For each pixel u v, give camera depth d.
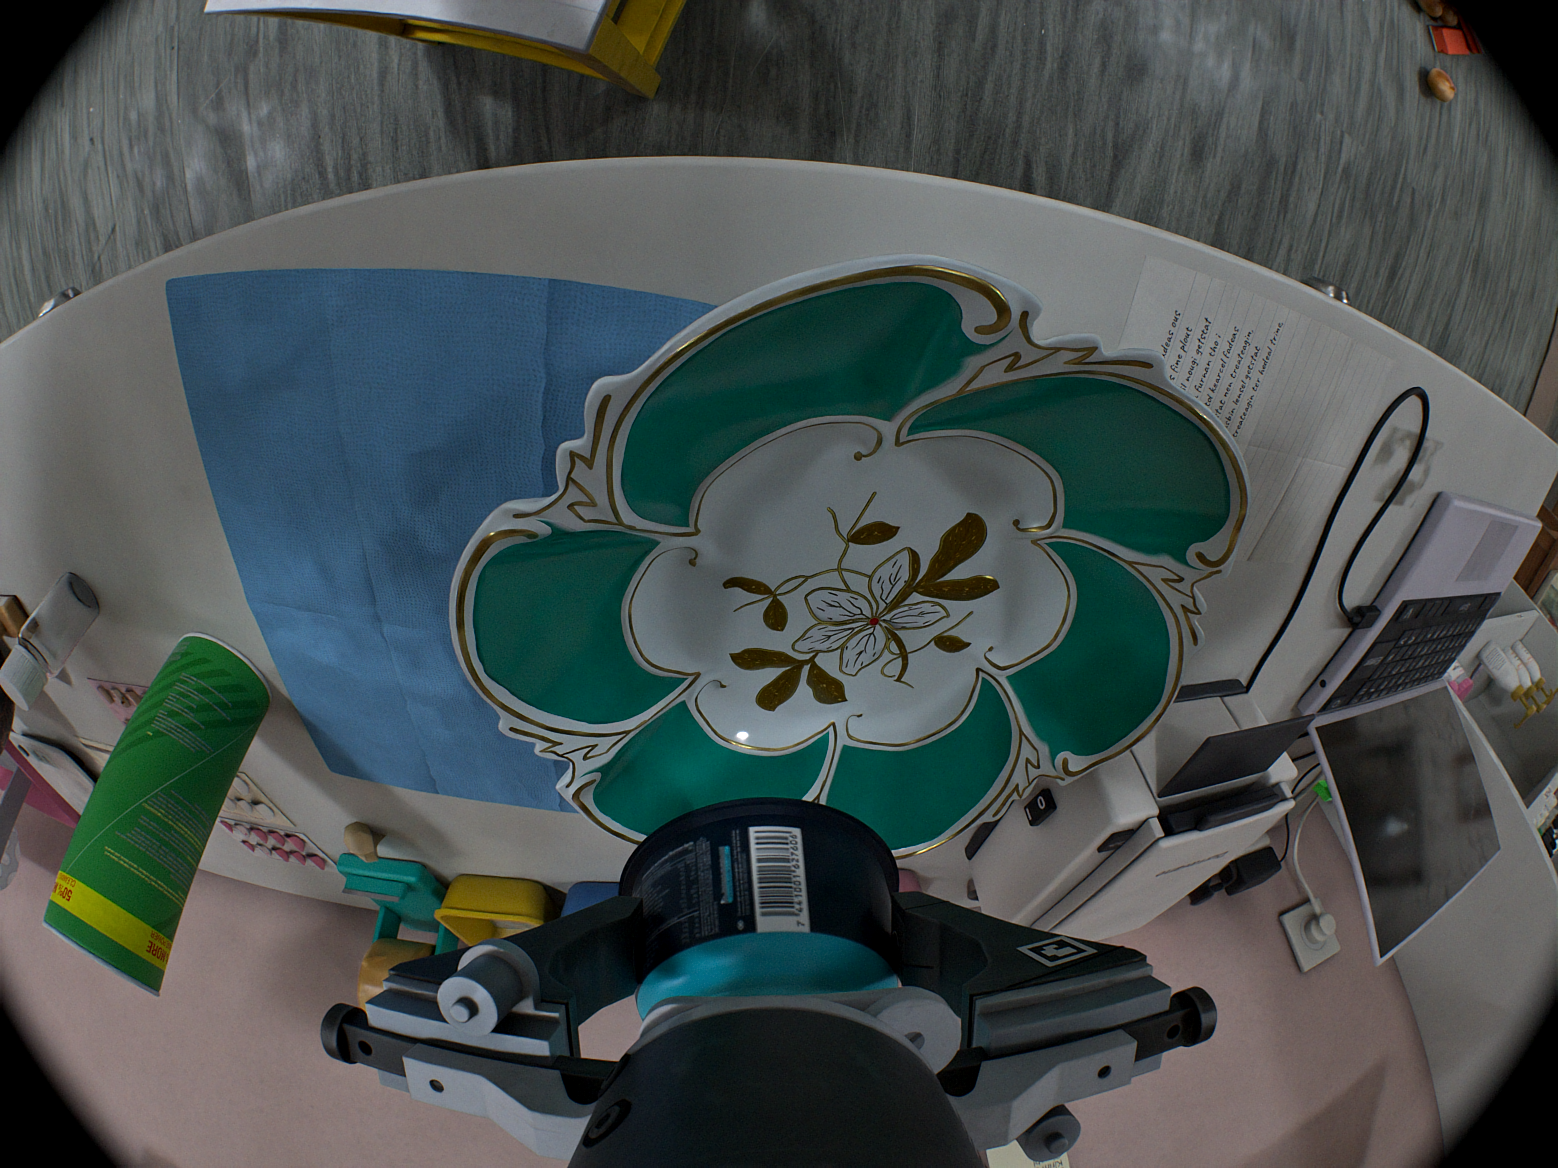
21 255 0.437
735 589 0.222
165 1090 0.241
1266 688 0.342
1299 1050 0.371
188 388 0.148
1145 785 0.260
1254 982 0.452
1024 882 0.327
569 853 0.382
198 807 0.183
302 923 0.456
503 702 0.187
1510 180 0.514
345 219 0.129
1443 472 0.225
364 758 0.296
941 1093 0.061
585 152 0.690
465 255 0.144
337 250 0.135
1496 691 0.710
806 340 0.131
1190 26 0.550
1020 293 0.114
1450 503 0.223
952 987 0.132
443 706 0.268
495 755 0.298
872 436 0.183
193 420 0.156
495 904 0.384
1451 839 0.276
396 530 0.201
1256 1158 0.287
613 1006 0.461
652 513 0.179
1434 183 0.621
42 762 0.285
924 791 0.283
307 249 0.132
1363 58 0.488
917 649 0.253
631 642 0.216
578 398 0.178
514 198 0.136
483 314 0.156
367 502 0.191
